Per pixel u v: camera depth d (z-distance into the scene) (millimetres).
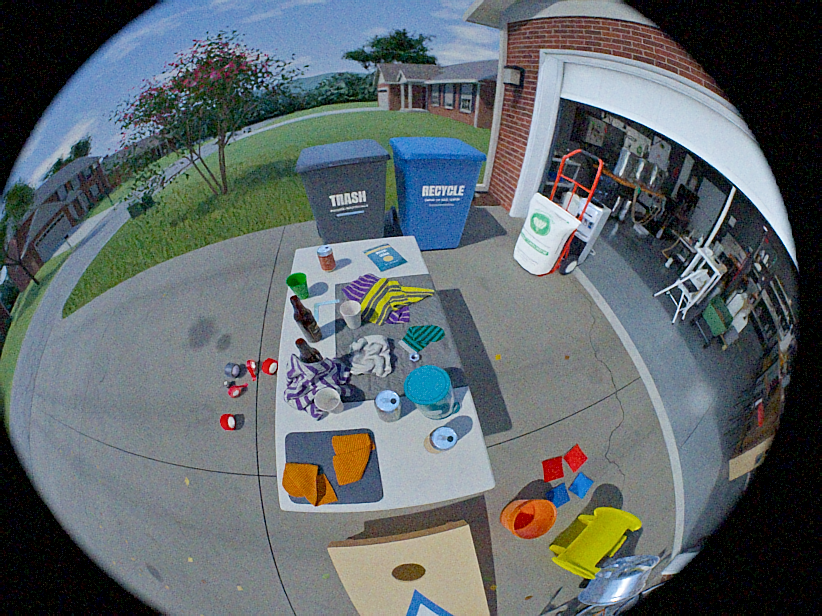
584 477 948
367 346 821
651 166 2140
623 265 2265
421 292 985
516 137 2182
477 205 3001
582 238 1908
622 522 467
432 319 913
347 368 771
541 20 649
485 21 1197
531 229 1893
